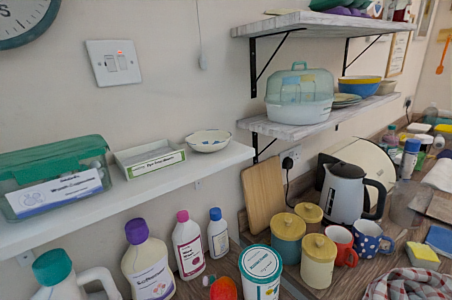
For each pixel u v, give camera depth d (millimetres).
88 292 531
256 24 507
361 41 1033
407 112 1830
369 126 1383
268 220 830
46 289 407
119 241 546
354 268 652
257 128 608
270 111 620
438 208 841
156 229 604
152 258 530
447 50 1605
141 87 482
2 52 342
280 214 724
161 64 496
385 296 516
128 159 473
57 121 407
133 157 482
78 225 320
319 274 582
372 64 1173
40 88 381
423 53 1674
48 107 394
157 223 601
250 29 526
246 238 798
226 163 470
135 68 456
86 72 415
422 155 1248
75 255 490
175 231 596
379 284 537
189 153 515
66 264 415
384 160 990
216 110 623
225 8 557
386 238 647
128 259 511
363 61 1099
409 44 1437
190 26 514
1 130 365
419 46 1572
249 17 609
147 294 552
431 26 1621
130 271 511
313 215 711
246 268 535
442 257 666
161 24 474
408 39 1370
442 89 1685
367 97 863
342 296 579
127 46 437
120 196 362
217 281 570
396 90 1517
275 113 601
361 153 969
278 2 659
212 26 548
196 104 578
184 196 634
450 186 986
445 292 526
